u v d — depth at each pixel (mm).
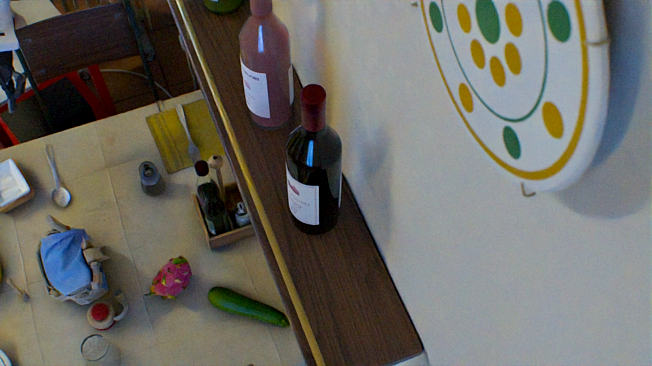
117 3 2195
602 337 558
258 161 1214
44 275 1779
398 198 954
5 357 1714
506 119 524
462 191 735
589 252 536
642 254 474
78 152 2014
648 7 396
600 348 566
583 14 399
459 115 601
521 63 479
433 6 582
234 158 1217
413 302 1045
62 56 2257
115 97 3034
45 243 1756
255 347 1753
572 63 424
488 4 496
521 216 625
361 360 1055
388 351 1061
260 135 1239
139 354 1744
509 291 701
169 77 3083
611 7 425
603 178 489
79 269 1721
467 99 577
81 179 1974
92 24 2222
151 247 1877
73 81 2885
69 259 1741
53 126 2392
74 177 1977
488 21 504
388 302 1097
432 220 851
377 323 1081
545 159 489
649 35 402
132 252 1871
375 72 880
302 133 967
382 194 1021
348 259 1130
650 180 442
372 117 950
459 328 883
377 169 1005
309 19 1101
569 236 557
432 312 970
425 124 774
